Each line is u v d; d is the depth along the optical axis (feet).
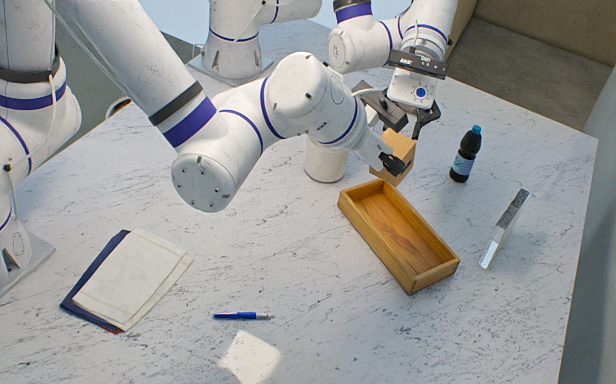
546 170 5.804
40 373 3.461
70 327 3.708
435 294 4.412
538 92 13.288
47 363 3.512
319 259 4.467
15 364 3.474
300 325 4.010
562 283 4.720
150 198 4.626
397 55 3.898
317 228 4.699
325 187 5.069
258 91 3.019
